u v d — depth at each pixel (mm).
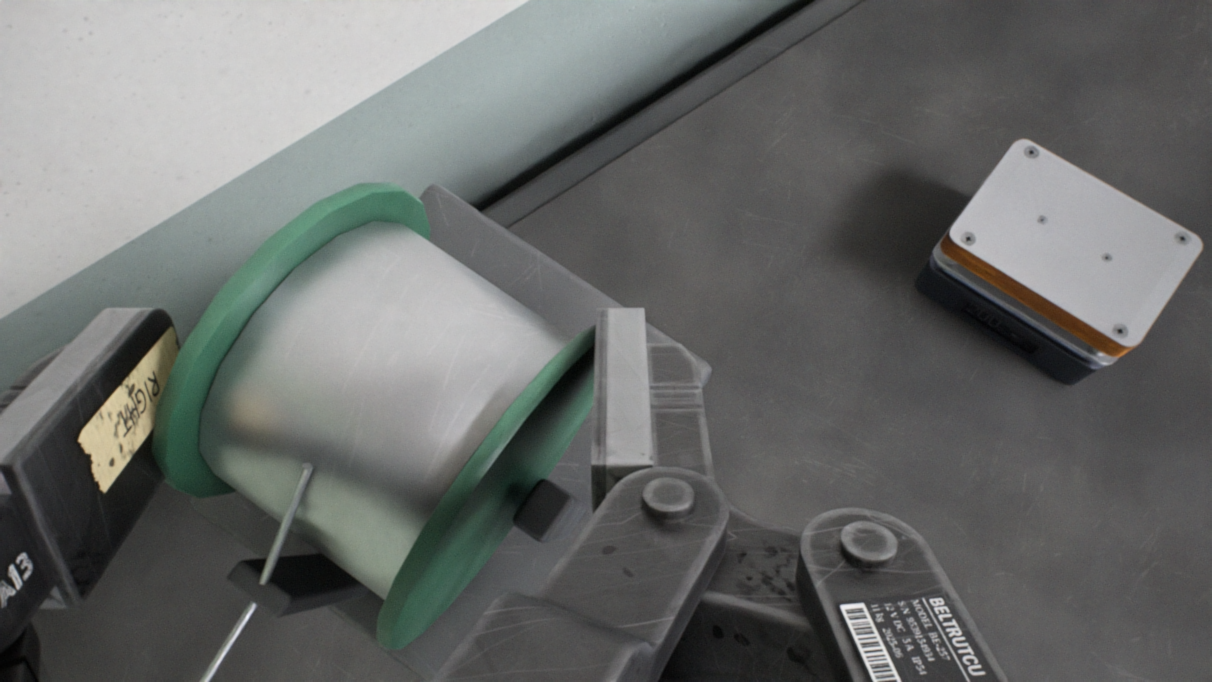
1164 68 379
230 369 118
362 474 115
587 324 176
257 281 115
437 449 114
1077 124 374
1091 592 321
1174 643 314
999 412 342
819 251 366
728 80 397
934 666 71
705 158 383
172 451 121
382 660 332
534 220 380
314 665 333
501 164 408
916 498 335
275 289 120
